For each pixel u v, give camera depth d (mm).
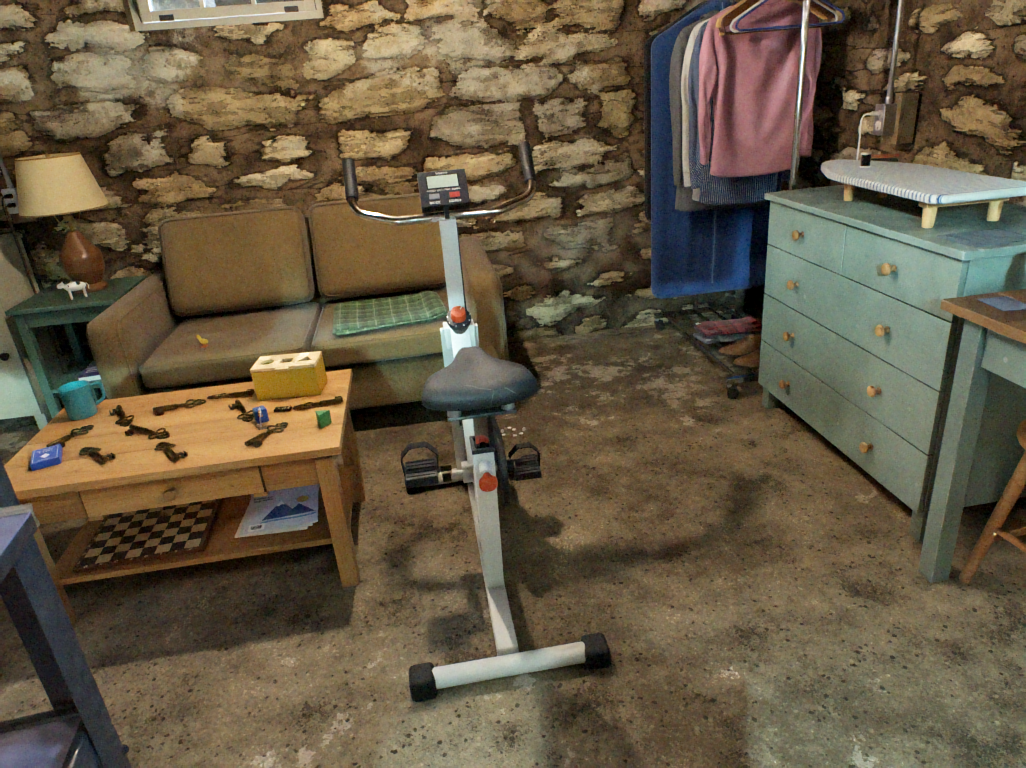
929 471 1918
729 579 1933
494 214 1843
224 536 2044
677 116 3027
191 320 3094
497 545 1780
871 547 2011
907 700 1535
